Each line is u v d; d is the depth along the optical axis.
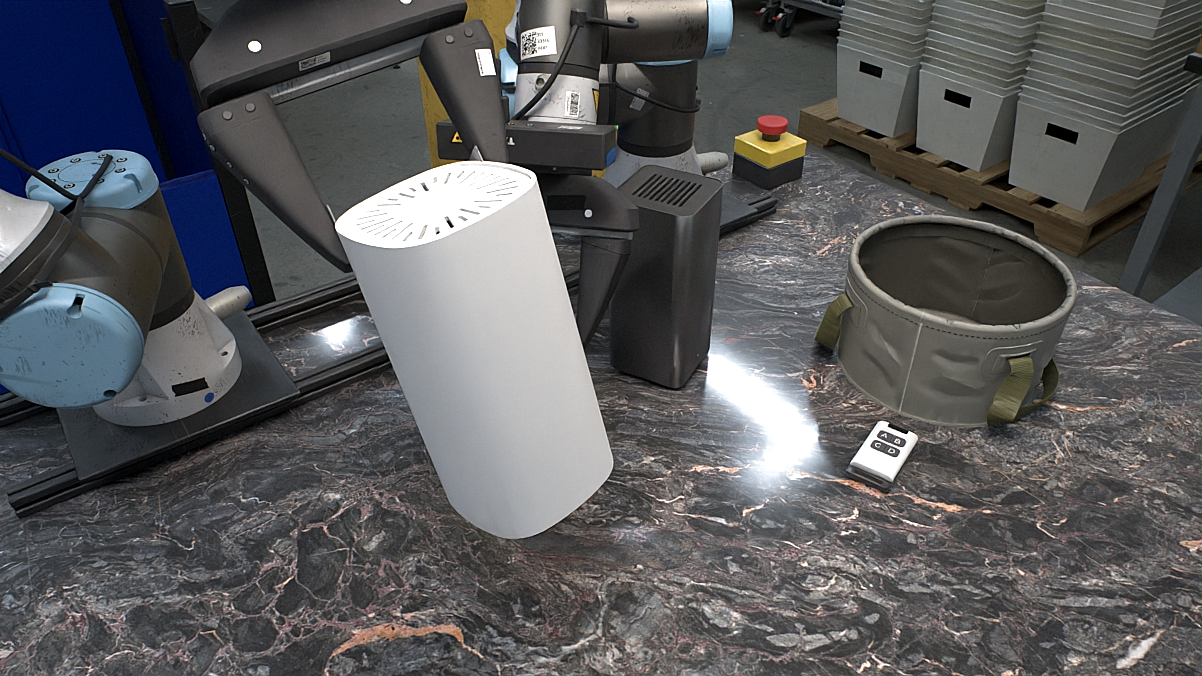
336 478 0.701
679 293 0.724
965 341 0.694
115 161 0.658
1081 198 2.720
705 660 0.566
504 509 0.436
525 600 0.605
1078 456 0.720
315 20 0.406
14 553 0.637
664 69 0.897
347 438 0.740
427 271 0.364
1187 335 0.861
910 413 0.760
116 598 0.605
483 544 0.646
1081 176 2.686
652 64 0.894
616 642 0.577
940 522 0.662
